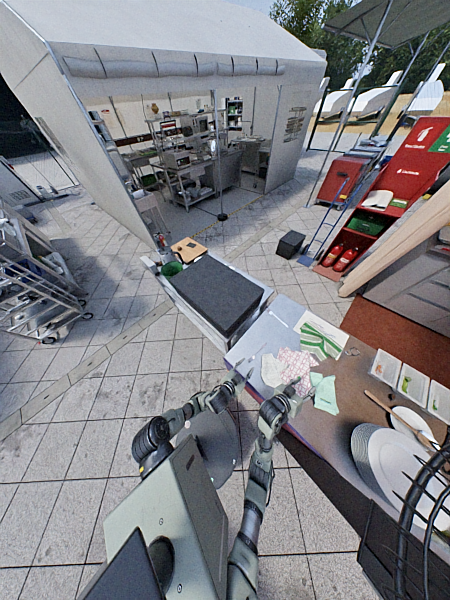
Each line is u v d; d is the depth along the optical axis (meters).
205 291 0.941
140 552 0.223
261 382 0.787
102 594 0.193
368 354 0.839
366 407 0.702
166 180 3.628
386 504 0.539
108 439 1.327
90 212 4.236
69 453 1.287
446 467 0.582
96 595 0.191
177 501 0.362
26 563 0.984
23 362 1.782
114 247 3.122
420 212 1.290
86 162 2.334
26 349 1.879
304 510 1.047
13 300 2.387
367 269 1.649
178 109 4.732
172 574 0.306
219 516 0.456
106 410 1.455
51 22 1.207
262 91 4.214
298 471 1.156
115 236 3.384
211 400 0.538
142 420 1.394
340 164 2.983
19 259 1.634
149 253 2.931
